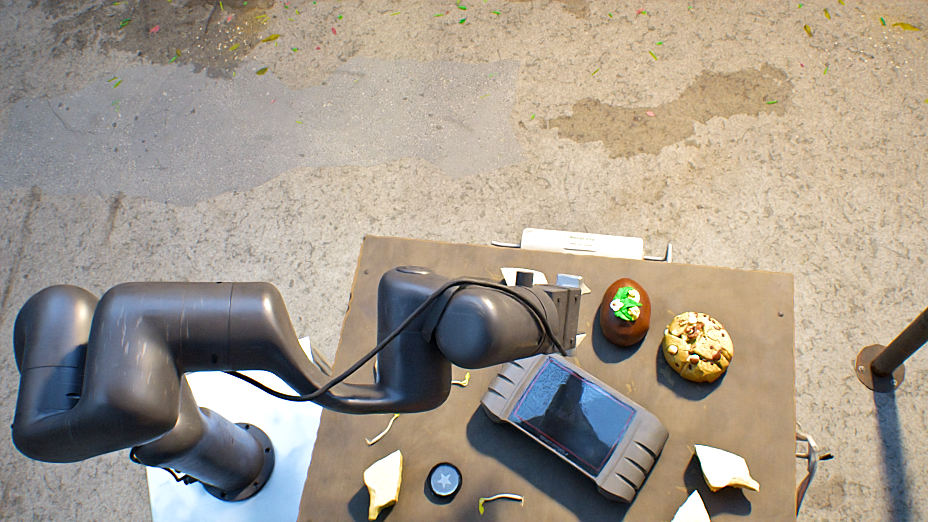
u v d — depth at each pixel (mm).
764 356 1102
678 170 2128
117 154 2353
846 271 1955
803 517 1721
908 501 1709
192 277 2147
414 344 763
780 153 2117
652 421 1042
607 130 2207
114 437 703
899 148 2085
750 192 2076
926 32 2235
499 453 1083
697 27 2328
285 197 2227
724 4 2353
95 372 696
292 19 2509
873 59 2214
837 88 2185
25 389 754
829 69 2215
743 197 2072
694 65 2270
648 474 1051
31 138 2417
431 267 1217
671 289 1160
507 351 743
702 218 2059
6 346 2116
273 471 1299
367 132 2291
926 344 1854
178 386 729
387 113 2313
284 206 2214
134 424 691
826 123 2141
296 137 2310
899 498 1714
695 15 2347
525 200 2139
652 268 1177
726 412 1075
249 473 1259
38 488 1934
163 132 2370
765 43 2277
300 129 2321
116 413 684
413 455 1095
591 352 1131
